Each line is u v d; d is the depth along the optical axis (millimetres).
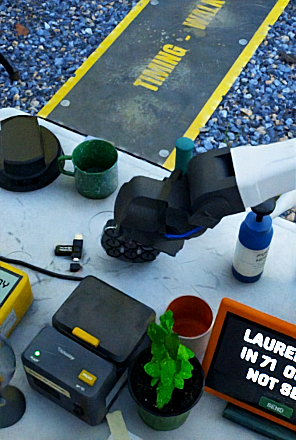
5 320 1094
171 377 890
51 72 2644
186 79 2620
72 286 1201
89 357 1006
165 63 2673
